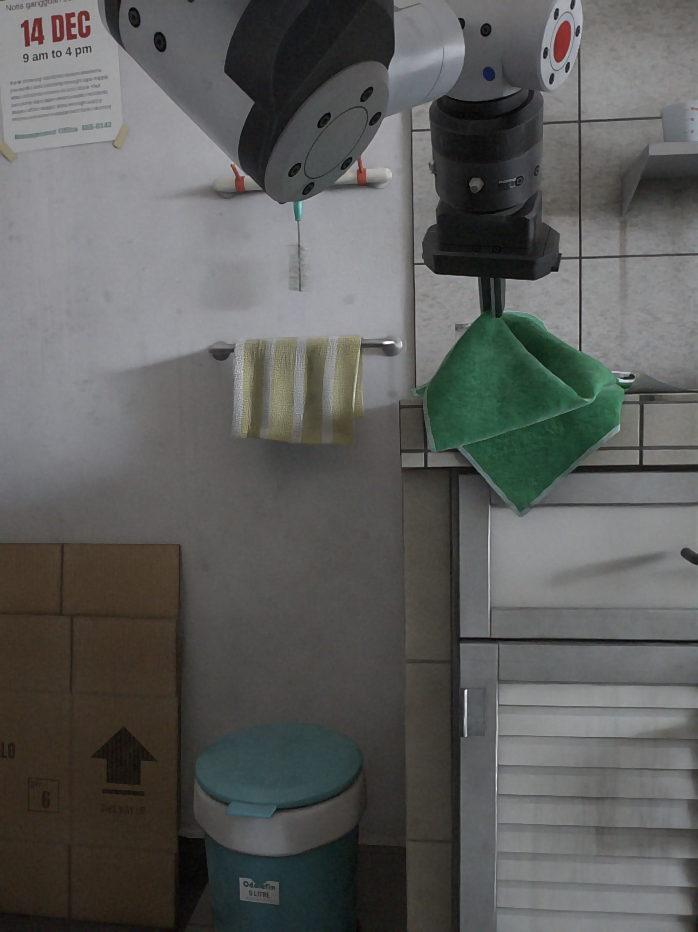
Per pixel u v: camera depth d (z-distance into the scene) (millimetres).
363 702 1227
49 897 1206
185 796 1287
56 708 1228
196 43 315
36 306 1228
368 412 1176
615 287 1101
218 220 1174
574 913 755
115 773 1207
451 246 650
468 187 580
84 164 1192
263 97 297
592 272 1103
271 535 1217
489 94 521
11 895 1215
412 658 761
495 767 741
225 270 1181
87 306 1217
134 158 1181
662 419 681
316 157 339
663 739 724
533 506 696
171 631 1211
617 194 1087
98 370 1226
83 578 1248
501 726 741
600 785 735
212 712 1264
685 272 1086
